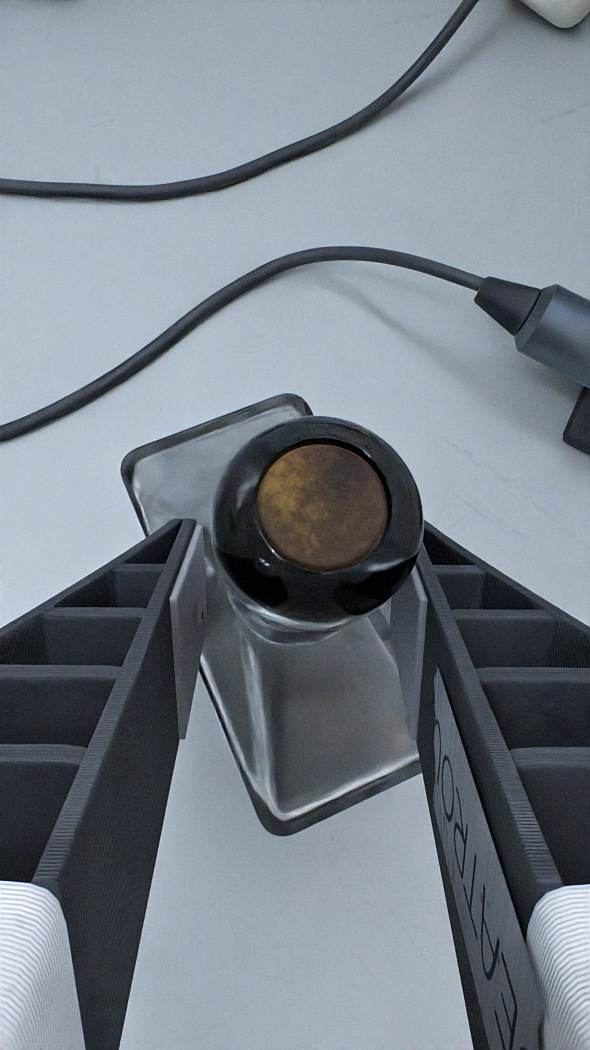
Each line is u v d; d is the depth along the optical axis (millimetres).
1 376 254
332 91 293
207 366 261
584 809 72
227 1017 212
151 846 91
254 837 224
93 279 266
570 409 267
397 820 229
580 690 84
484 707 77
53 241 268
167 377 259
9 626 93
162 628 98
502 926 63
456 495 256
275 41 297
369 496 85
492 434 262
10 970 50
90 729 86
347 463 86
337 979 217
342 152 286
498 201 286
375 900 223
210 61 292
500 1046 64
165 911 218
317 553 83
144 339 261
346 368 264
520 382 268
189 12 297
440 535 123
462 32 305
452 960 220
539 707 85
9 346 257
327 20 301
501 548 252
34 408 252
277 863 223
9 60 286
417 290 274
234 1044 211
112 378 252
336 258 261
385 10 305
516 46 305
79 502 246
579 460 262
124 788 77
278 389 260
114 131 281
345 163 285
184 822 224
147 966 214
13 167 274
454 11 307
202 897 219
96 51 289
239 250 273
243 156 283
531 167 291
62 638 98
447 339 270
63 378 256
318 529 84
